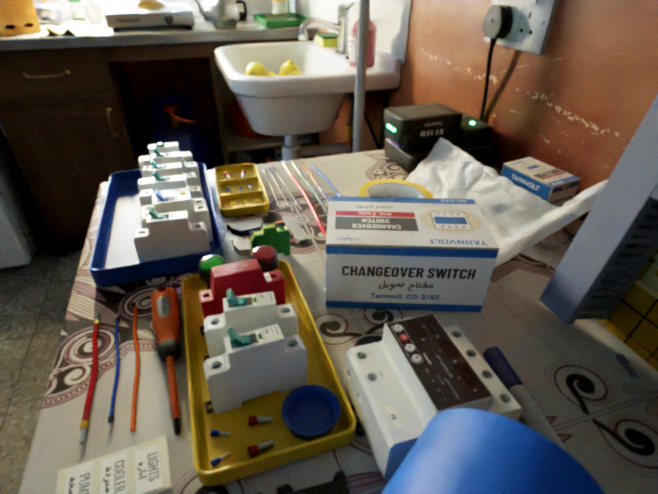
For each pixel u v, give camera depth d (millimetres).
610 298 421
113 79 1578
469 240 427
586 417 359
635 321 415
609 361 410
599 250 386
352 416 334
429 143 758
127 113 1777
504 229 542
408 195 620
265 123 1130
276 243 535
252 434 341
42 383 1304
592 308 421
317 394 362
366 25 848
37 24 1463
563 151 654
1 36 1394
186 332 408
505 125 765
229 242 577
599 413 363
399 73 1093
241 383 344
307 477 317
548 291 438
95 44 1429
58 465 323
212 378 328
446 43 889
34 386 1295
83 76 1490
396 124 730
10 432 1169
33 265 1800
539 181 583
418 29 982
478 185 598
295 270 526
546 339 433
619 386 386
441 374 305
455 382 300
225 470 299
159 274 505
